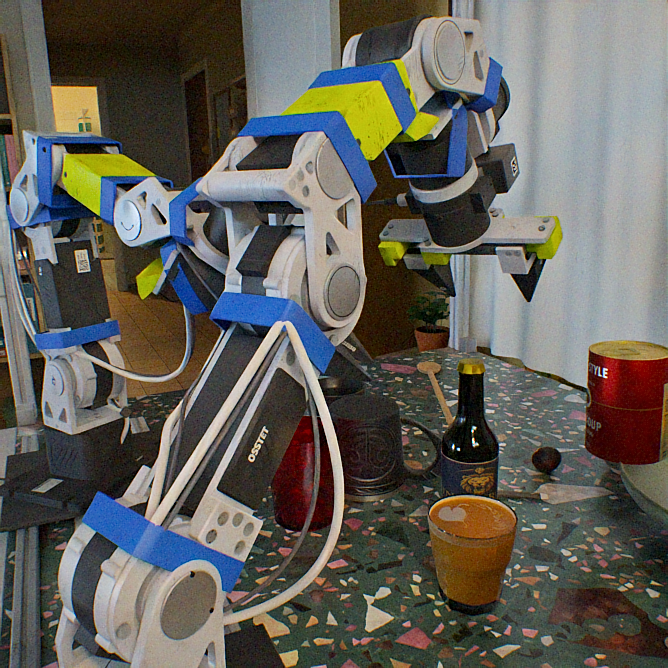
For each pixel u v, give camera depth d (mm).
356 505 753
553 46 1089
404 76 436
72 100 8550
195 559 343
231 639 502
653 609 557
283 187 356
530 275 572
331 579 617
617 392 647
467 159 524
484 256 1359
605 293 1051
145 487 389
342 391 955
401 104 436
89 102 8637
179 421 395
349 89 426
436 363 1256
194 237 555
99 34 6178
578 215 1093
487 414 1018
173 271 574
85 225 744
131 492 389
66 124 8572
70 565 348
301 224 2809
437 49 447
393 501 759
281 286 387
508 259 556
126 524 335
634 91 955
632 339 1022
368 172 406
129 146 6616
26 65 2815
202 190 402
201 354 4281
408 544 670
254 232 425
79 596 338
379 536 687
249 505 378
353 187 401
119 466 792
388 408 770
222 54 5224
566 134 1100
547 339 1199
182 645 342
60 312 719
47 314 736
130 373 735
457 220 546
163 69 6599
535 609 563
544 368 1215
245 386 352
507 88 557
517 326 1297
